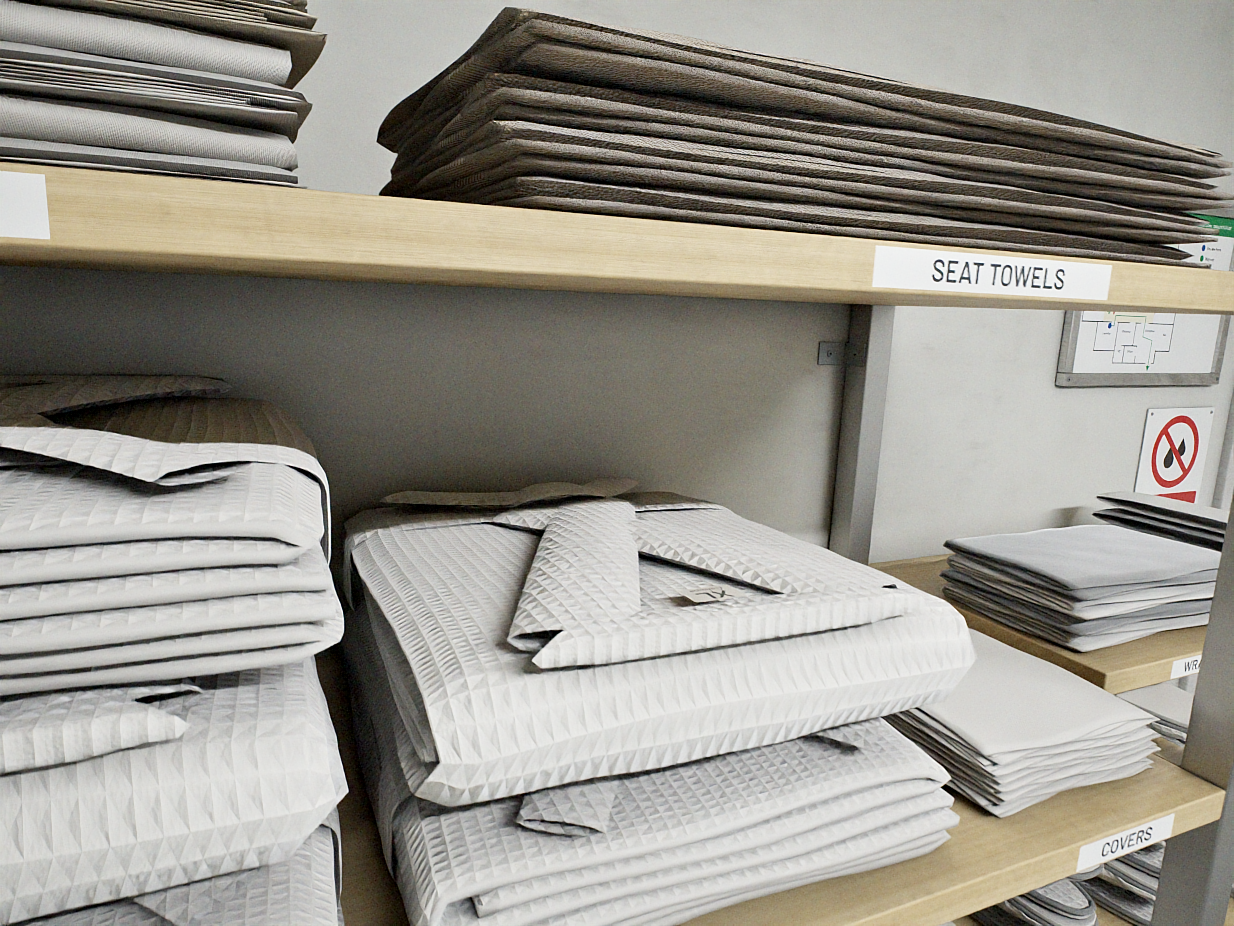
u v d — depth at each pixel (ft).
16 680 0.882
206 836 0.928
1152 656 2.342
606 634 1.148
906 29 2.720
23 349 1.877
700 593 1.347
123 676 0.917
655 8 2.347
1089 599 2.337
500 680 1.130
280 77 0.945
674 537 1.637
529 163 1.007
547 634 1.235
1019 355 3.236
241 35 0.938
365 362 2.199
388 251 0.849
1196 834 1.858
